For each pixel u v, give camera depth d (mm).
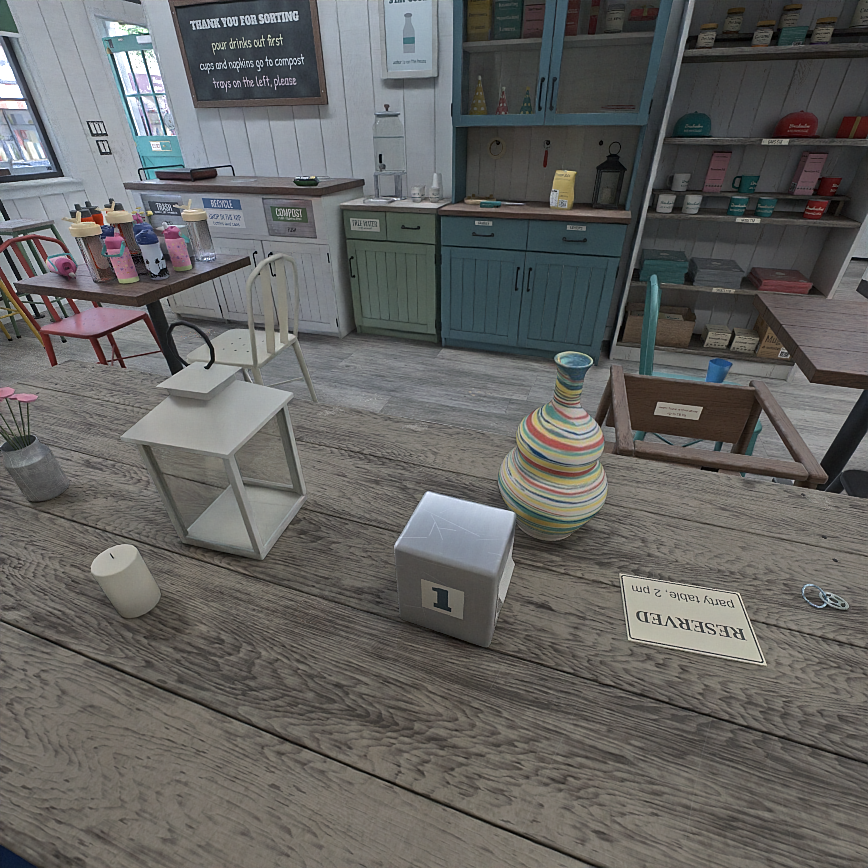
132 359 2996
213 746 450
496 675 507
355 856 381
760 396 1086
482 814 404
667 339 2779
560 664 517
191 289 3427
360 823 399
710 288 2540
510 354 3011
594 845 386
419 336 3212
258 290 3236
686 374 2753
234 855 382
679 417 1209
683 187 2495
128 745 451
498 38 2381
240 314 3397
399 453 852
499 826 399
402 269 2943
